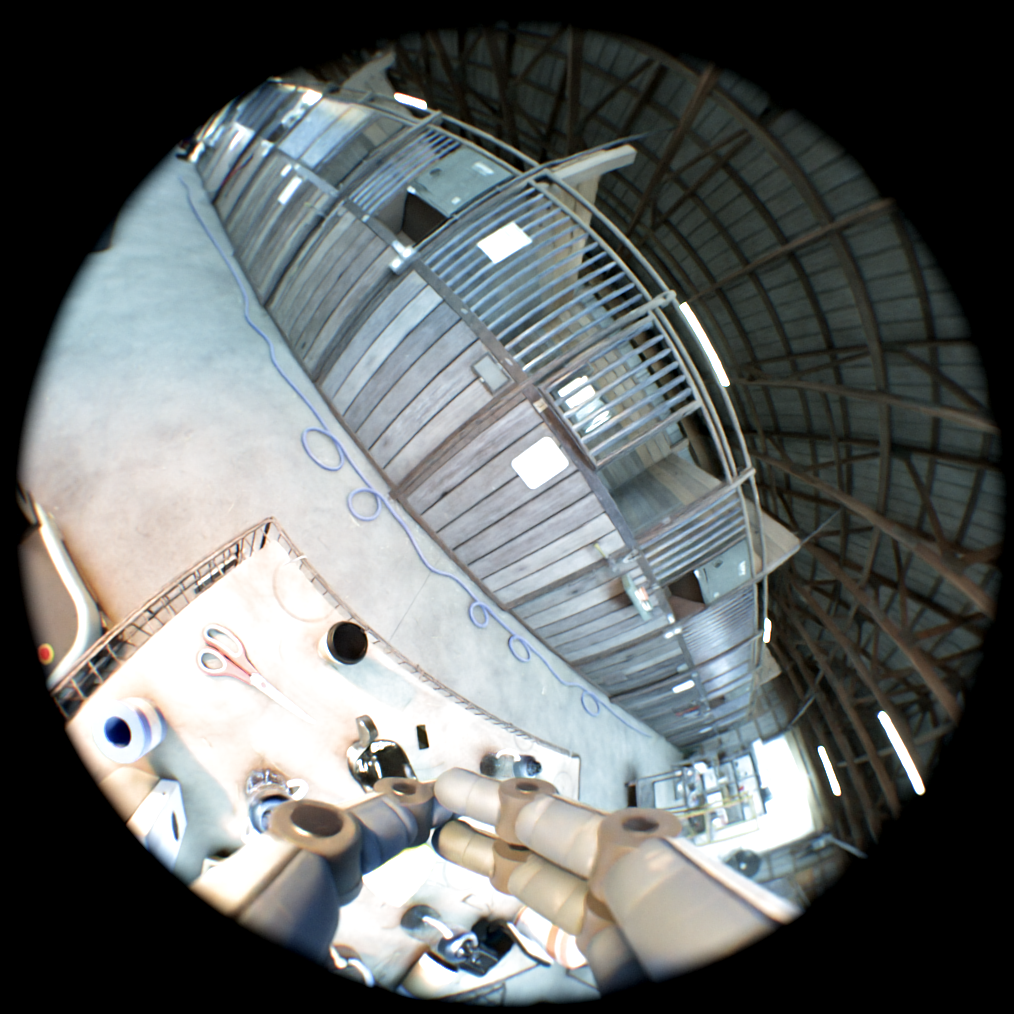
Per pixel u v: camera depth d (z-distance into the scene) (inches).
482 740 17.10
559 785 18.59
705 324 102.17
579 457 55.82
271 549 12.48
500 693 59.42
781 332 60.65
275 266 35.96
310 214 27.77
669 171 33.71
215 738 3.59
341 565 44.86
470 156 22.91
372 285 43.76
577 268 38.79
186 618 5.56
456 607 66.50
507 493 62.50
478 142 51.81
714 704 116.59
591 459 53.73
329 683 11.29
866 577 38.56
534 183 27.48
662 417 176.45
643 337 145.18
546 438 54.98
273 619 10.50
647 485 169.49
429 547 70.77
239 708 5.77
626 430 49.69
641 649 86.64
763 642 79.97
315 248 36.35
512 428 55.36
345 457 59.24
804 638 95.36
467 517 67.15
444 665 51.96
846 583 50.53
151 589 10.86
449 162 23.98
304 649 11.25
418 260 40.29
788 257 30.00
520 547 68.91
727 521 69.68
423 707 15.50
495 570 73.77
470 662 58.63
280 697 8.03
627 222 80.08
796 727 94.71
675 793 100.85
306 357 53.80
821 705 63.91
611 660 91.64
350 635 11.36
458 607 67.12
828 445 68.64
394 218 36.57
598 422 185.56
